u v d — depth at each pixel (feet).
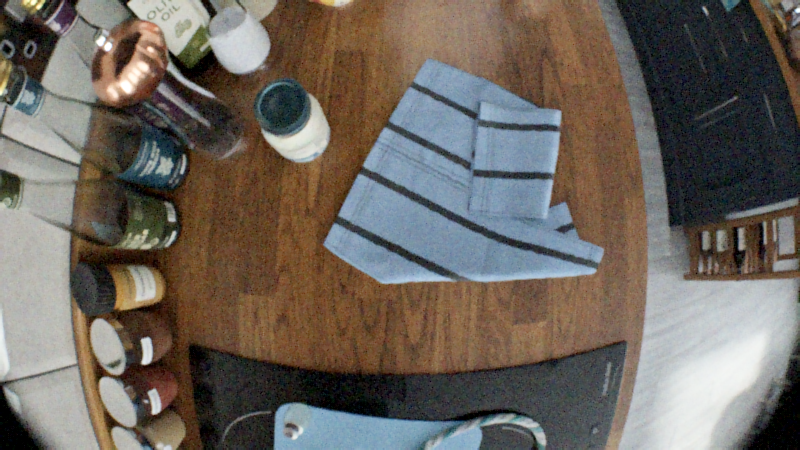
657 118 4.418
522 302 0.917
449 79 1.117
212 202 0.968
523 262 0.910
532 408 0.789
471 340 0.879
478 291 0.926
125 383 0.526
